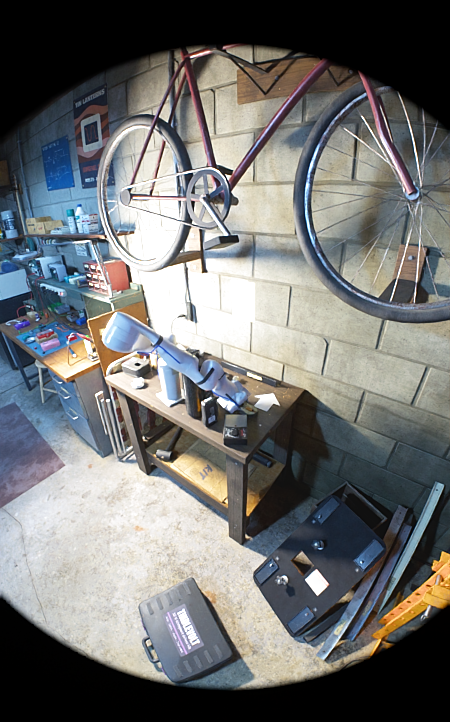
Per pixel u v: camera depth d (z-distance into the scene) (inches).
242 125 40.64
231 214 49.21
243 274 53.35
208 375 36.30
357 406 50.71
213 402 45.61
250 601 49.76
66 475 75.37
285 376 57.90
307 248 30.17
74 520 63.95
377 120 20.36
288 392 55.24
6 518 62.83
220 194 34.10
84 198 73.35
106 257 78.76
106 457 81.27
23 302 111.58
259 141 28.65
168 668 36.56
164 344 33.29
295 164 39.05
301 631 43.20
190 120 45.12
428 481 47.78
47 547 57.68
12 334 86.86
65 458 80.63
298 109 35.05
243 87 36.79
